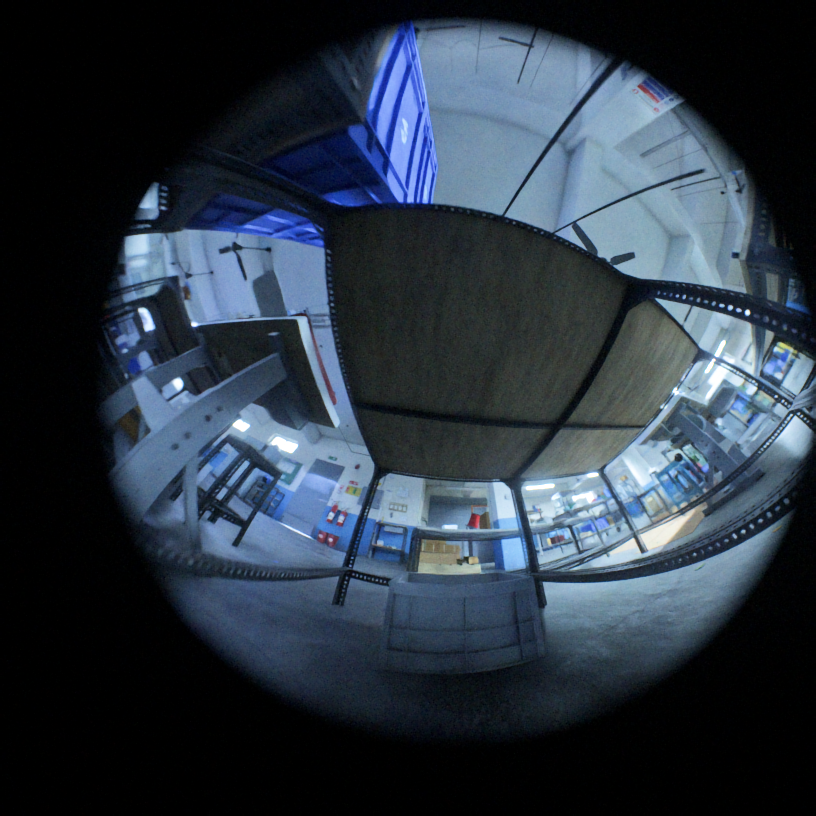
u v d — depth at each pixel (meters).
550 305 0.372
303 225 0.268
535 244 0.289
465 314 0.396
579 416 0.615
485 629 0.147
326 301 2.249
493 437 0.675
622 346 0.421
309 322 0.479
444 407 0.575
